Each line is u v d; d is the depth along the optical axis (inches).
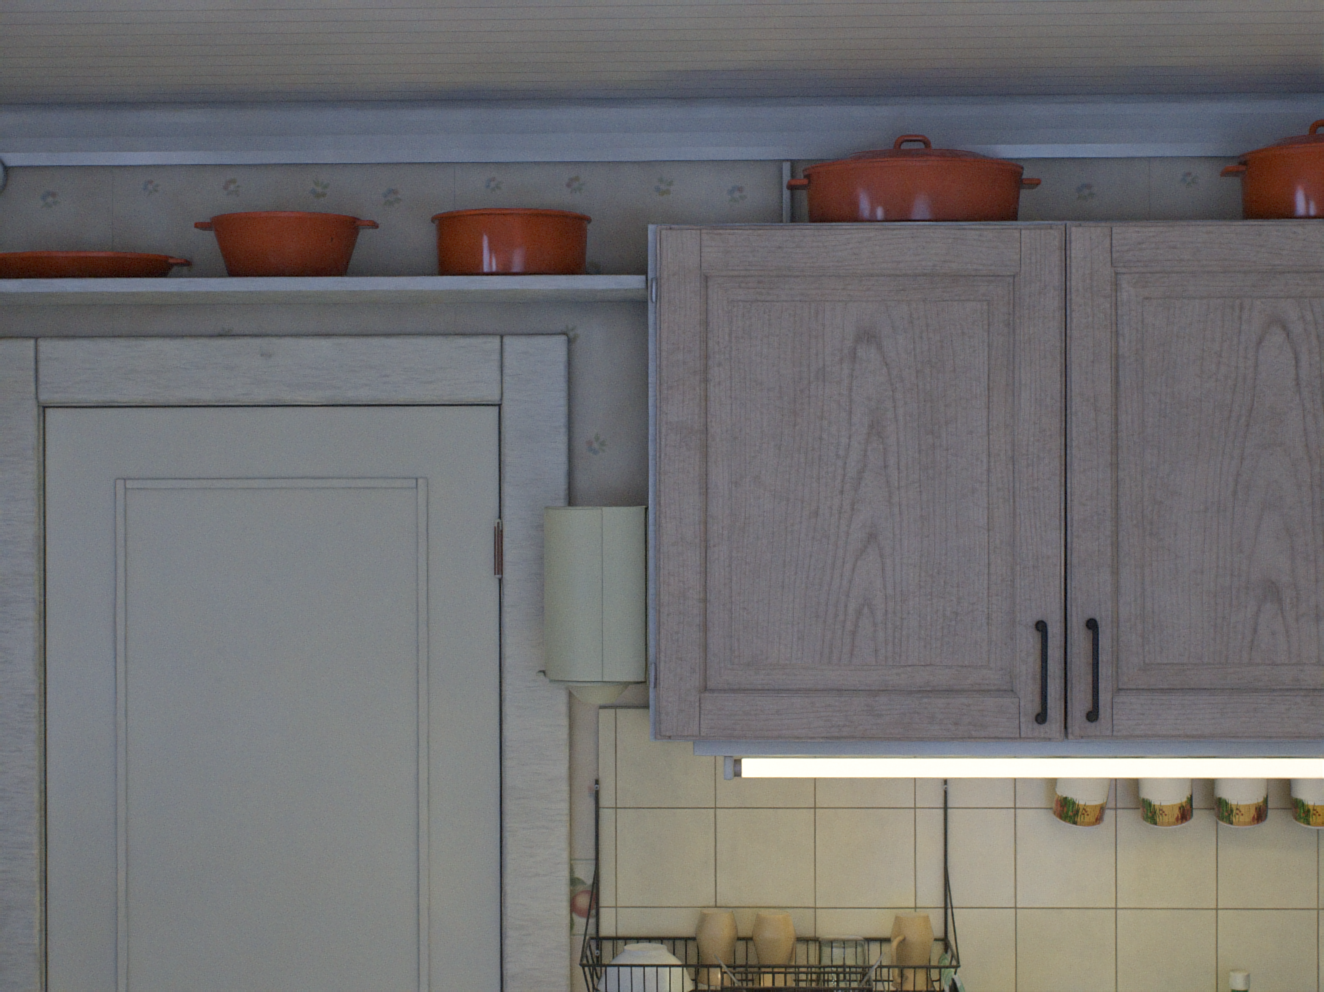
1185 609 132.92
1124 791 146.00
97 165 148.29
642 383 147.28
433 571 147.88
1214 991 145.84
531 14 118.58
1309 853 145.62
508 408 146.75
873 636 133.52
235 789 148.34
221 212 148.17
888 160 135.15
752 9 117.51
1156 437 132.95
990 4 116.48
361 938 148.08
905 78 137.63
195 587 148.39
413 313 147.77
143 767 148.53
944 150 136.85
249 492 148.26
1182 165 146.11
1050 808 146.16
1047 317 133.10
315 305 147.98
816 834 146.66
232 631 148.32
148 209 148.32
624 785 147.06
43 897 148.66
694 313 133.78
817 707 133.60
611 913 147.11
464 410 147.79
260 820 148.29
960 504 133.34
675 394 133.83
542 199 147.47
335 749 148.11
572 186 147.41
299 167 147.99
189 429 148.38
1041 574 133.14
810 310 133.60
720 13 118.48
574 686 140.12
